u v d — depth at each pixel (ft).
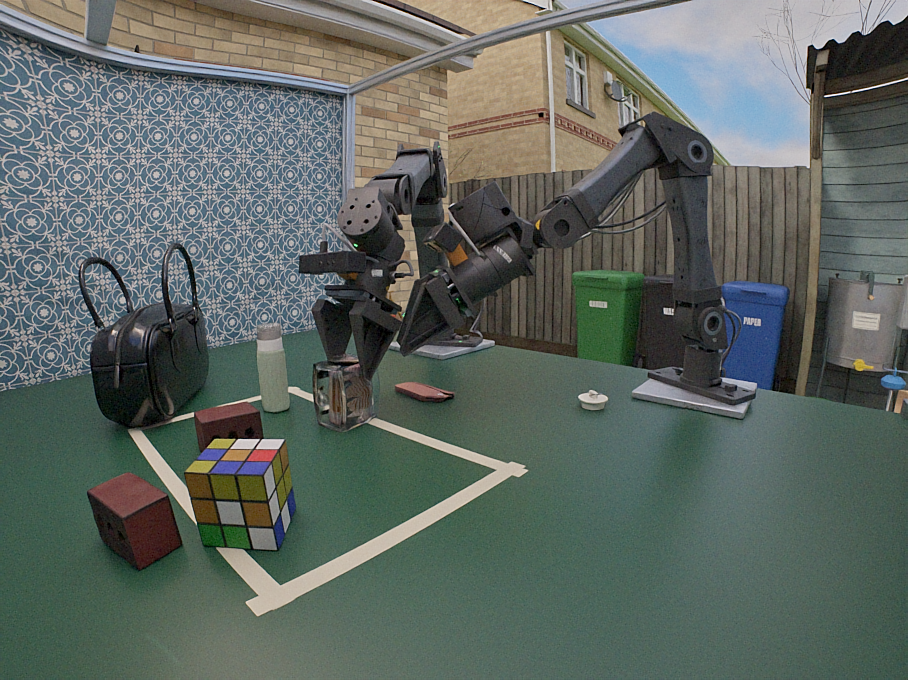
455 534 1.261
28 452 1.587
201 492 1.095
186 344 2.267
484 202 1.953
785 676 0.677
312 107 4.113
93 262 2.022
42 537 1.055
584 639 0.849
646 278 10.743
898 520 1.092
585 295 12.000
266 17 7.333
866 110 7.843
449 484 1.549
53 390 2.499
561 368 3.005
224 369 3.062
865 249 8.361
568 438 1.905
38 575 0.915
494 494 1.479
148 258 3.224
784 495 1.308
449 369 3.018
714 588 0.946
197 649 0.768
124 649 0.737
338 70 9.016
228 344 3.907
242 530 1.128
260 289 4.075
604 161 2.093
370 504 1.418
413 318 1.932
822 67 5.817
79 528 1.115
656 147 1.987
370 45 9.472
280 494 1.225
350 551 1.172
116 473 1.486
